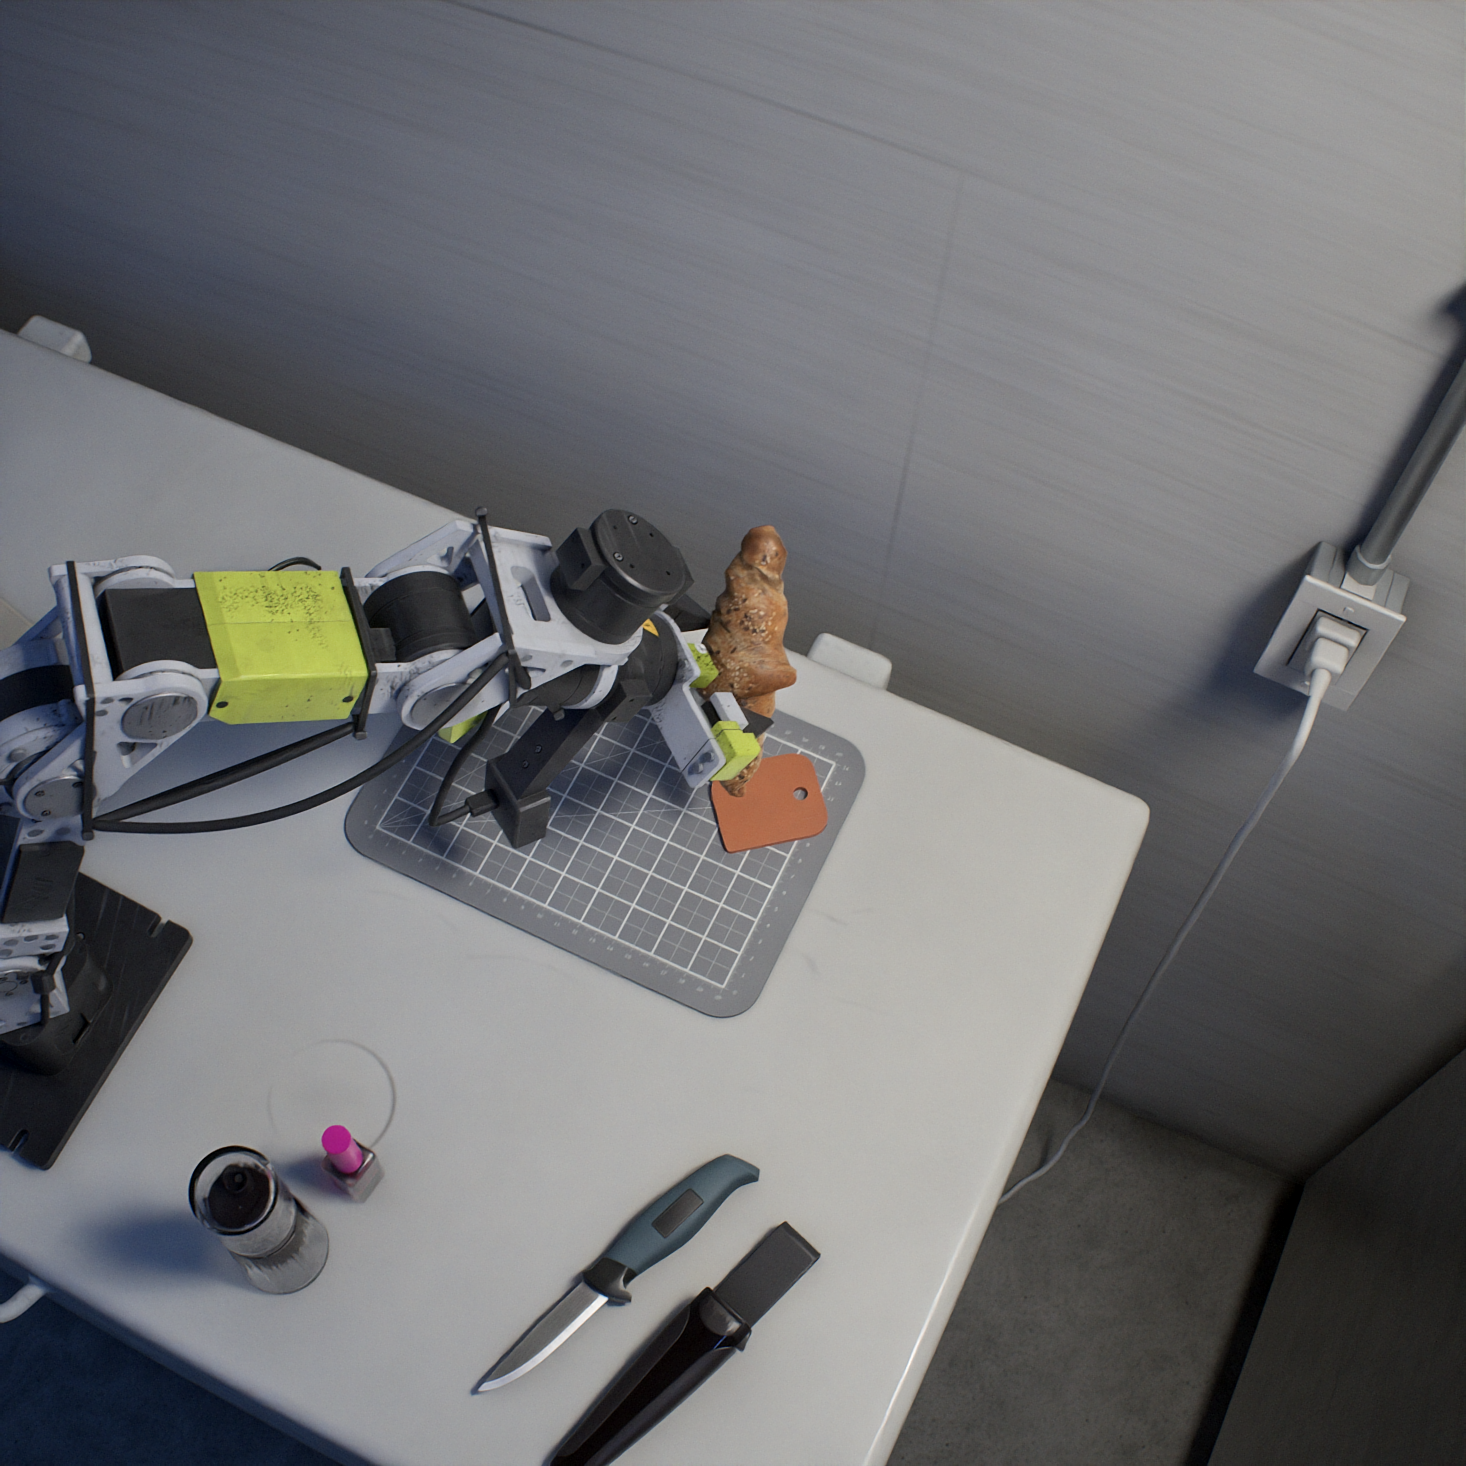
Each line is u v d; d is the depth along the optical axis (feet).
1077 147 3.067
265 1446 5.796
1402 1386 3.944
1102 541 3.940
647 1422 3.199
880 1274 3.415
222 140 4.119
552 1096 3.568
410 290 4.307
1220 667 4.115
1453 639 3.659
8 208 4.787
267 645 2.750
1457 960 4.667
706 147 3.475
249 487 4.268
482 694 2.952
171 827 2.804
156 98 4.087
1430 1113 4.750
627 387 4.254
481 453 4.781
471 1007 3.652
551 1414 3.260
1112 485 3.772
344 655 2.813
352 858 3.804
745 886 3.797
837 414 3.993
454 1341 3.319
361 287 4.384
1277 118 2.818
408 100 3.729
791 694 4.040
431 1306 3.350
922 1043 3.651
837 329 3.758
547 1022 3.644
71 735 2.635
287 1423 4.116
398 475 5.070
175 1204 3.421
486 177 3.836
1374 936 4.762
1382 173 2.807
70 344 4.568
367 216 4.133
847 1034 3.655
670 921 3.752
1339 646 3.578
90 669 2.567
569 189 3.754
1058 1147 6.430
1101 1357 6.057
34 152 4.498
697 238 3.711
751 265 3.709
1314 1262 5.282
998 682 4.587
